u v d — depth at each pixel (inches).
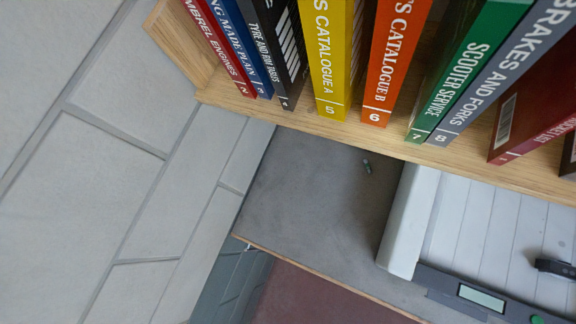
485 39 7.60
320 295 62.77
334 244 32.91
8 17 10.38
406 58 10.04
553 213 22.40
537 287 20.93
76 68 13.11
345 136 16.47
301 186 36.30
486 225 23.12
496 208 23.40
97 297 18.81
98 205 16.57
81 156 14.67
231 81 19.86
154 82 17.56
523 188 13.54
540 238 22.00
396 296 29.71
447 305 26.18
